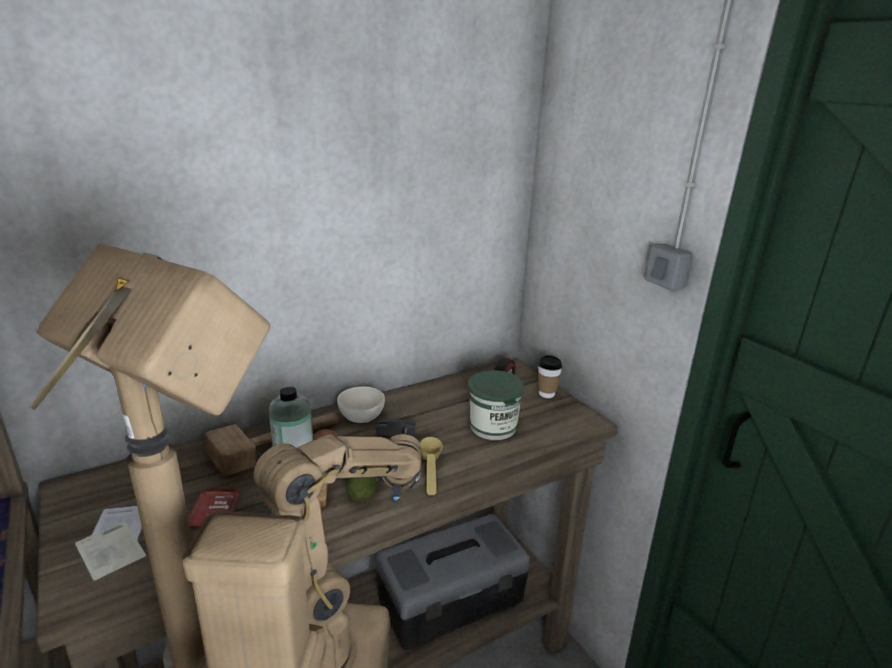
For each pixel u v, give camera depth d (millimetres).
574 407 1639
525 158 1638
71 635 1001
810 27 1041
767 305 1246
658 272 1304
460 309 1724
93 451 1353
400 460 961
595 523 1740
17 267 1150
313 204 1388
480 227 1650
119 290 640
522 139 1609
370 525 1248
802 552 1291
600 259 1515
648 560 1590
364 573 1885
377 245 1511
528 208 1709
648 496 1535
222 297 638
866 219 1062
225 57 1188
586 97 1453
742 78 1120
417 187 1506
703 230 1248
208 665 685
